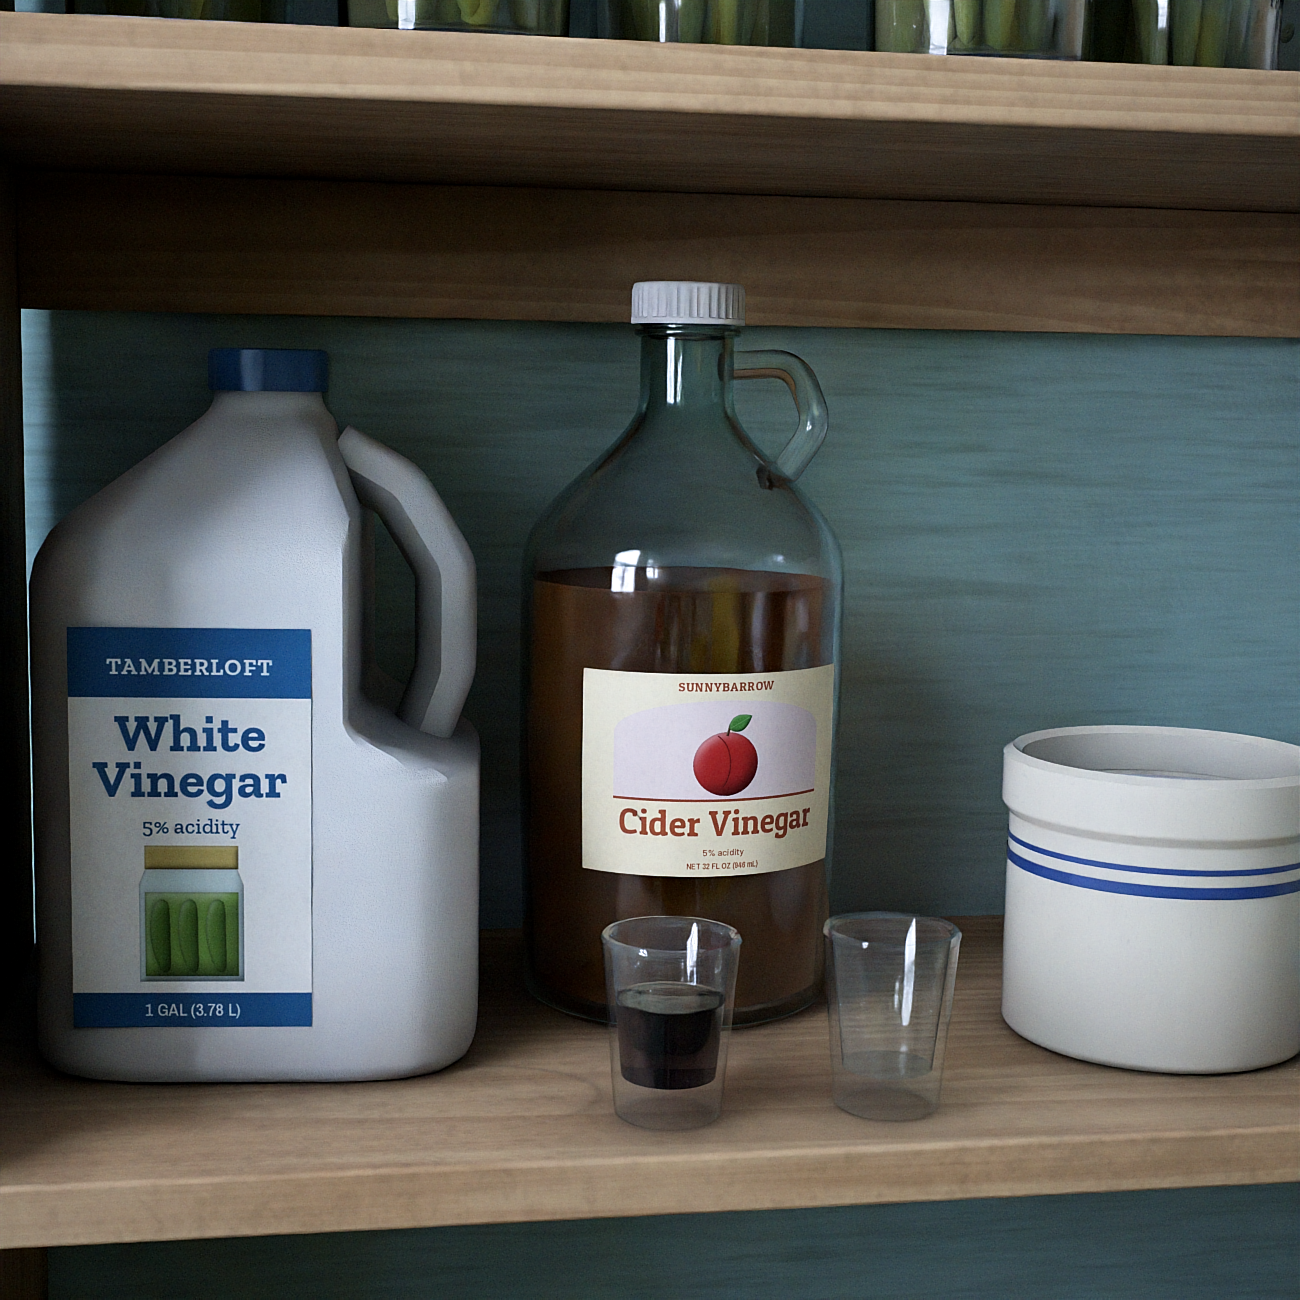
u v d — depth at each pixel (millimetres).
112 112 636
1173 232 913
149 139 710
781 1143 664
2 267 789
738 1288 984
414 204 856
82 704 683
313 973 701
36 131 692
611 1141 663
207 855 693
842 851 964
